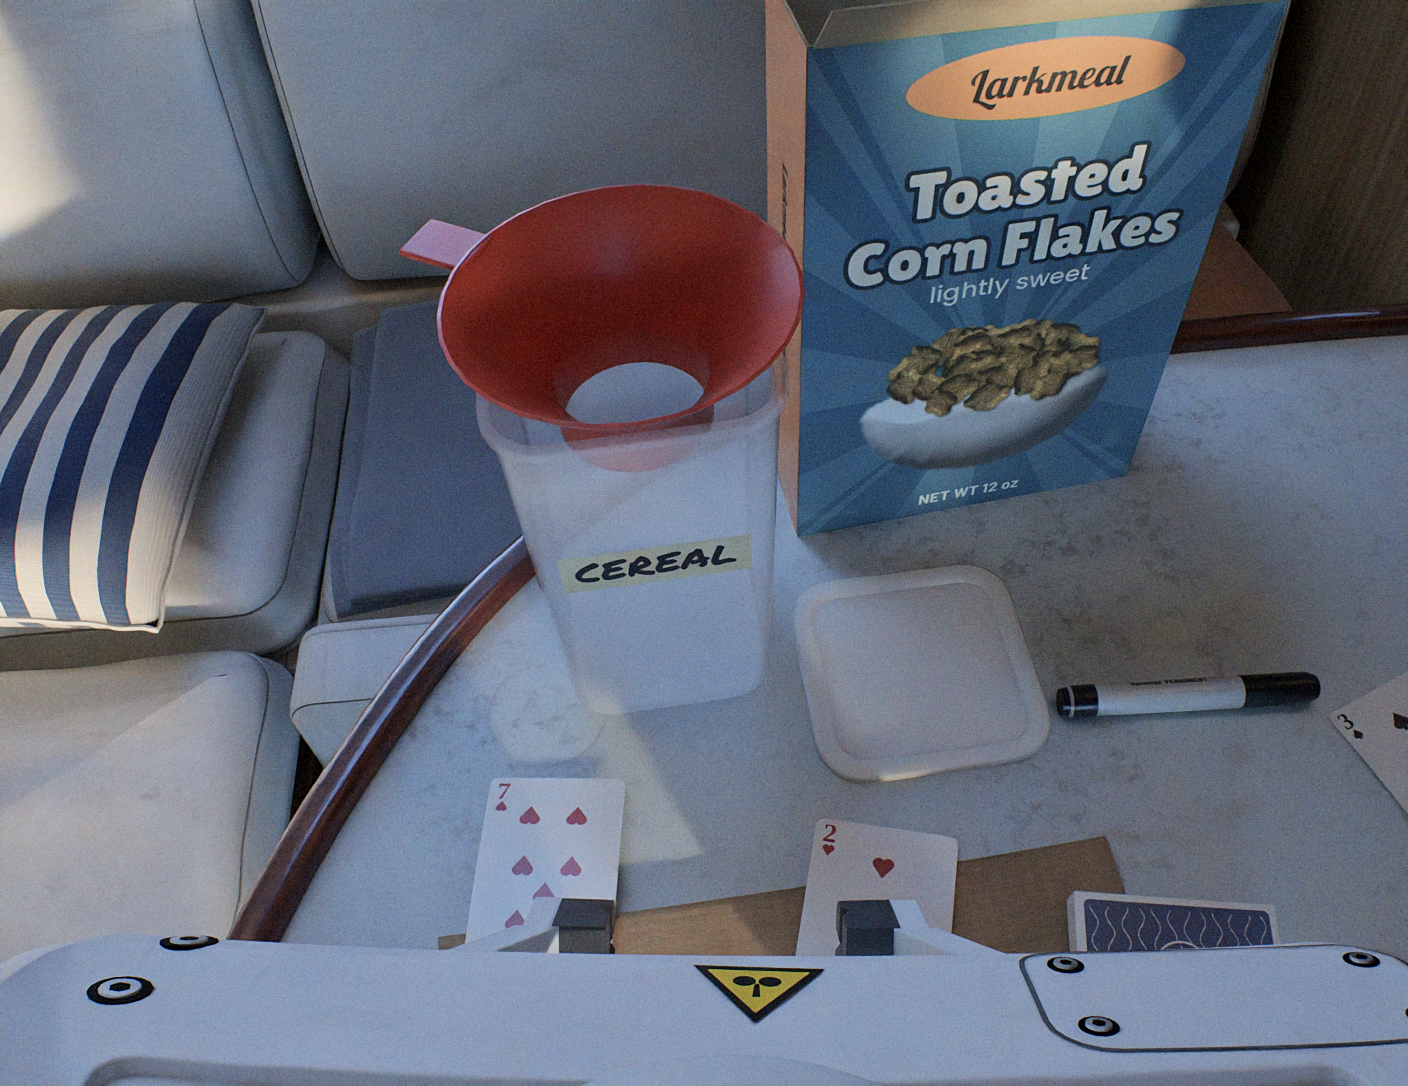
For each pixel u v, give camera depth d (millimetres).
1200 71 423
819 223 448
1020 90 416
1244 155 1115
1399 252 962
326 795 510
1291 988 141
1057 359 537
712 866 495
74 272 1097
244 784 852
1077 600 573
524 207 1092
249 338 1067
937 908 473
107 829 809
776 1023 136
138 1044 125
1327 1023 131
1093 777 512
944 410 550
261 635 974
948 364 525
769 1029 134
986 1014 137
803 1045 130
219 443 1051
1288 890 472
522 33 974
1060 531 601
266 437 1059
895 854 490
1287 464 622
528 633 576
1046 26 396
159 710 871
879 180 437
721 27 985
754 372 375
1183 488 615
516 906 481
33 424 905
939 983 147
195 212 1058
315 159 1037
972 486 602
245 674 903
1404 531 589
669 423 392
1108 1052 127
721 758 528
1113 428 587
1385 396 652
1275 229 1173
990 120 424
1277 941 447
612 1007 140
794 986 146
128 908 774
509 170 1061
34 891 779
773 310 409
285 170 1094
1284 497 608
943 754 520
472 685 558
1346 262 1048
